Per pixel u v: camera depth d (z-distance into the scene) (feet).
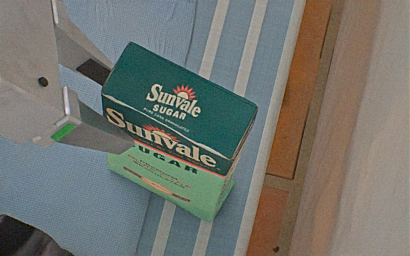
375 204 2.062
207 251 2.549
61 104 1.934
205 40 2.722
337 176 3.263
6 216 2.453
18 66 1.883
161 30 2.723
